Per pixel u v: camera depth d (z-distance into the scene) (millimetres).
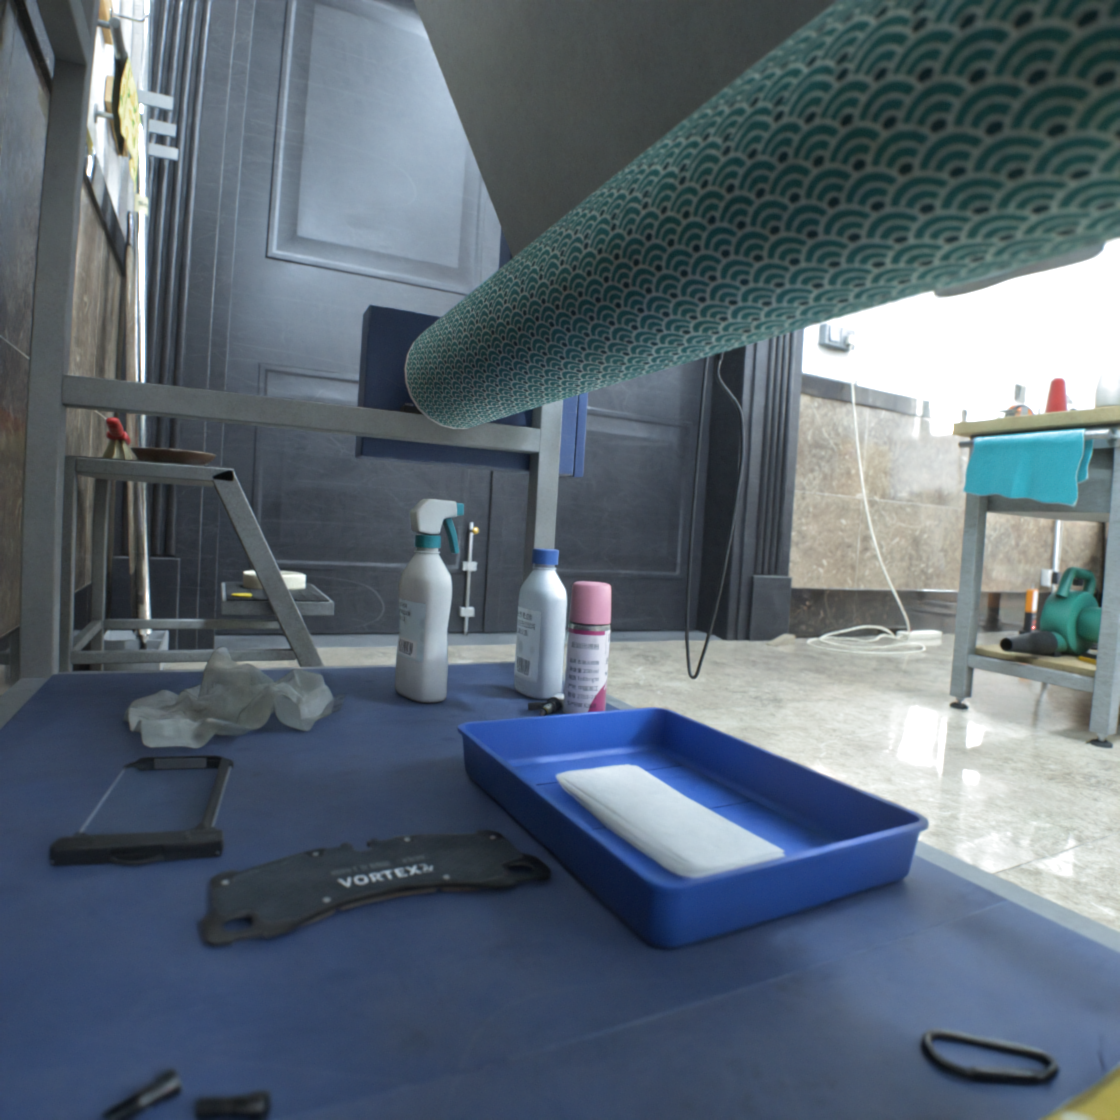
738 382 2756
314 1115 262
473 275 2434
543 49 855
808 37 326
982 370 3413
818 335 2922
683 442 2857
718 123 379
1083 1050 314
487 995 344
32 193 951
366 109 2236
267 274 2149
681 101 715
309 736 733
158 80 1796
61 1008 306
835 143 310
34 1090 258
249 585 1472
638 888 397
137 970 339
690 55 678
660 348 524
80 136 881
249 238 2119
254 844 485
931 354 3239
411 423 1097
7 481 931
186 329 1881
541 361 651
